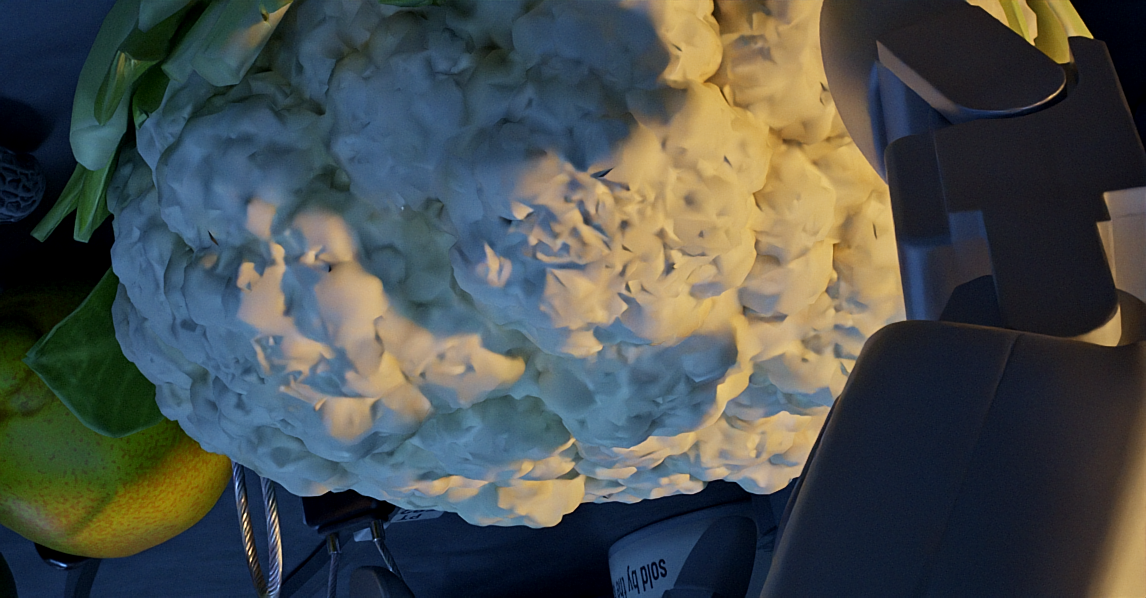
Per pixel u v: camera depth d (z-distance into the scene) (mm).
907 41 239
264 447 343
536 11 294
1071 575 158
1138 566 160
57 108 443
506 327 309
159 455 506
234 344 312
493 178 289
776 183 306
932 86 229
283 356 309
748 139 296
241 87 313
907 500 168
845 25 254
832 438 179
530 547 968
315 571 884
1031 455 168
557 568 1028
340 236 305
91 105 328
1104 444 168
